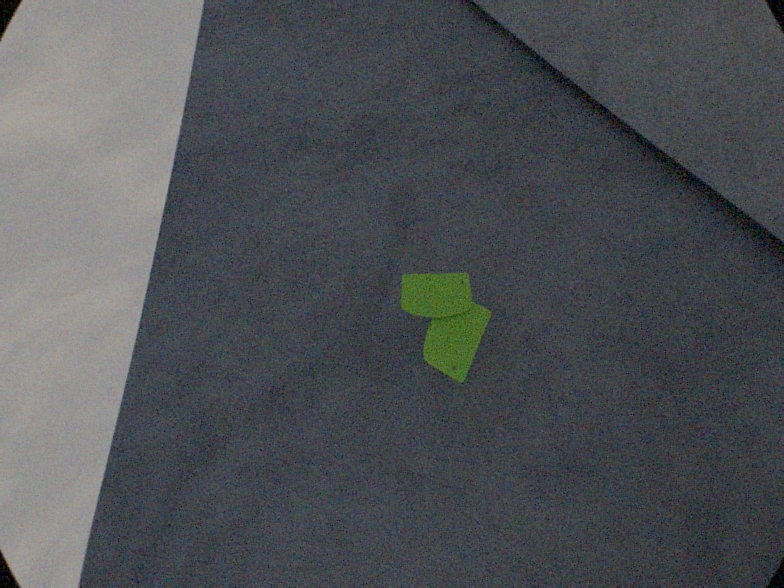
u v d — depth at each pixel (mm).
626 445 501
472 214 798
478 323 535
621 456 494
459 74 1185
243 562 473
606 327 606
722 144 674
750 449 485
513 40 1285
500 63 1197
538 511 468
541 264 697
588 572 430
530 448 512
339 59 1361
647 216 738
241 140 1095
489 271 701
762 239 675
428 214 813
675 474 477
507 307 650
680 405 524
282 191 924
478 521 469
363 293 705
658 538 442
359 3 1698
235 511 508
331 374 613
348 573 453
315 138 1055
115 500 537
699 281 638
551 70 1130
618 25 822
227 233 853
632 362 567
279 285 741
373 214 834
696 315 602
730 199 684
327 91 1220
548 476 489
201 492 528
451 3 1563
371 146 997
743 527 440
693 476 474
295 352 645
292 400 593
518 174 860
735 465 477
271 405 592
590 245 711
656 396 534
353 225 820
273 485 522
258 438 563
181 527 505
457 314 549
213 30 1689
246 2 1884
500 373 580
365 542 469
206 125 1173
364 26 1526
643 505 461
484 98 1080
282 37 1554
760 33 570
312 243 801
